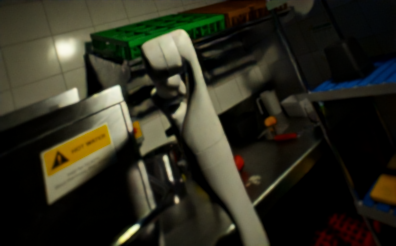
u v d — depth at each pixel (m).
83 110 0.758
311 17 1.712
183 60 0.583
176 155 1.221
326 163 1.835
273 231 1.739
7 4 1.401
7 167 0.652
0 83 1.283
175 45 0.582
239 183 0.567
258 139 1.515
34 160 0.675
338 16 1.583
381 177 1.202
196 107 0.573
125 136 0.791
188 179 1.379
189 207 1.113
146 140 1.520
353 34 1.538
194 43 1.274
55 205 0.671
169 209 1.166
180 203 1.175
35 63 1.374
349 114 1.399
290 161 1.149
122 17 1.689
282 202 1.840
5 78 1.297
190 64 0.586
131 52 1.087
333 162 1.794
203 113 0.567
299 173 1.106
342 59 1.163
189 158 0.557
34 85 1.342
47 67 1.394
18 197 0.648
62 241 0.663
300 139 1.320
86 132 0.744
